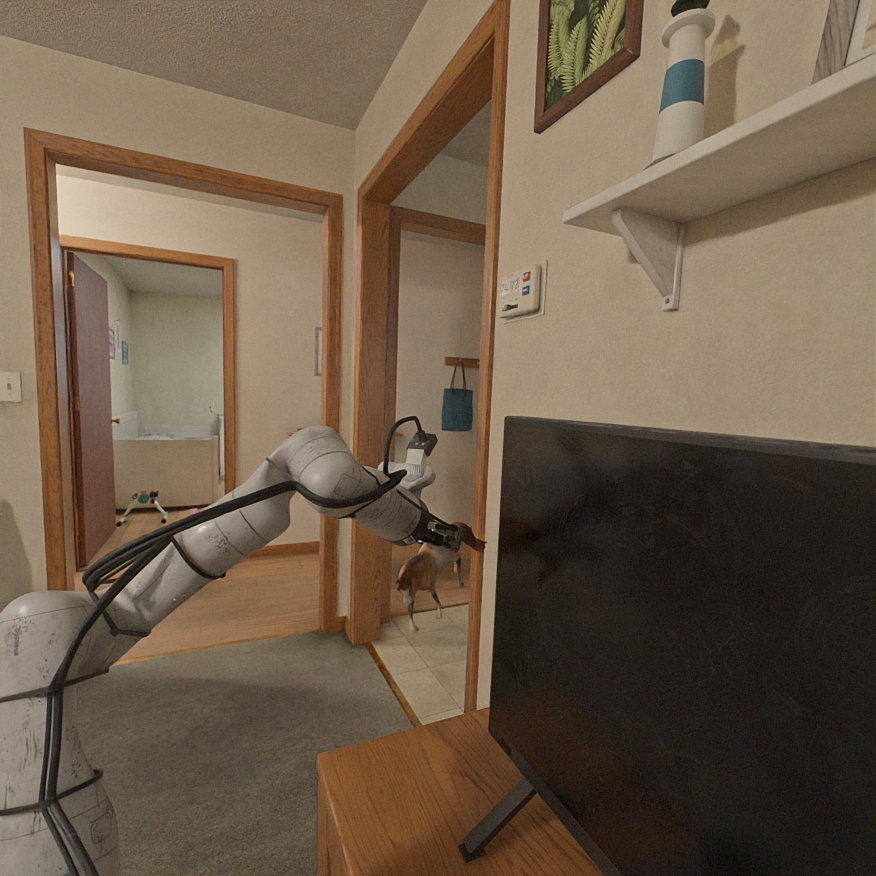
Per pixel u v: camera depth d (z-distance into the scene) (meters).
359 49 1.711
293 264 3.433
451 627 2.564
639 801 0.542
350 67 1.807
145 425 6.309
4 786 0.414
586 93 0.854
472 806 0.783
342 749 0.897
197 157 1.994
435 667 2.180
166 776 1.515
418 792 0.806
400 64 1.705
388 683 2.044
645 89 0.750
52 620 0.453
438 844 0.714
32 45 1.743
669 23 0.590
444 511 4.172
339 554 2.443
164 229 3.084
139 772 1.527
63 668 0.416
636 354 0.772
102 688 1.942
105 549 3.580
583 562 0.620
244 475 3.453
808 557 0.385
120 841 1.294
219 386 6.689
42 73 1.762
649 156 0.745
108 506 3.799
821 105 0.411
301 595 2.898
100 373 3.602
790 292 0.566
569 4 0.892
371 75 1.848
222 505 0.437
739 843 0.438
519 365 1.066
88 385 3.300
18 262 1.793
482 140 2.284
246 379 3.388
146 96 1.900
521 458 0.742
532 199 1.016
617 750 0.571
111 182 2.912
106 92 1.846
